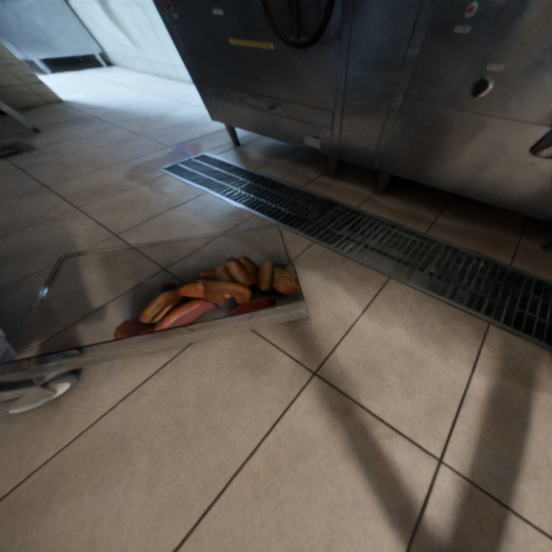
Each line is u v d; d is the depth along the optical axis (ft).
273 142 3.811
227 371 1.477
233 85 2.441
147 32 5.436
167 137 3.865
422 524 1.061
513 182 1.751
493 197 1.946
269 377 1.459
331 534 1.036
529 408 1.373
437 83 1.474
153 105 4.954
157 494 1.109
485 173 1.807
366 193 2.861
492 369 1.515
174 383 1.426
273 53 1.893
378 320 1.732
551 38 1.087
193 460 1.192
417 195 2.853
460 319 1.750
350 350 1.580
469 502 1.111
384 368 1.507
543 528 1.060
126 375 1.451
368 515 1.077
